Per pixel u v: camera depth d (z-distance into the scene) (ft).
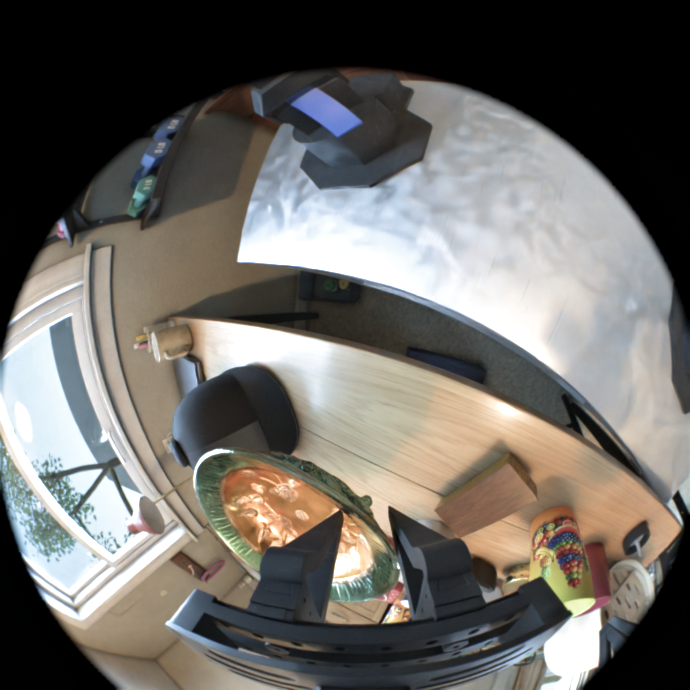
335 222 0.671
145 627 1.378
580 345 0.416
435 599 0.165
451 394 0.589
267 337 0.875
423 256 0.602
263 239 0.869
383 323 2.900
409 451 0.759
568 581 0.238
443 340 2.574
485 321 0.606
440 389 0.601
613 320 0.269
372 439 0.824
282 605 0.174
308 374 0.846
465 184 0.349
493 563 0.766
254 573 3.613
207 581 3.316
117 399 1.254
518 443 0.525
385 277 0.715
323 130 0.231
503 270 0.479
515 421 0.508
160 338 1.063
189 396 0.856
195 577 2.872
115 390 1.207
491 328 0.605
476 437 0.599
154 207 0.459
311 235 0.751
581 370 0.447
